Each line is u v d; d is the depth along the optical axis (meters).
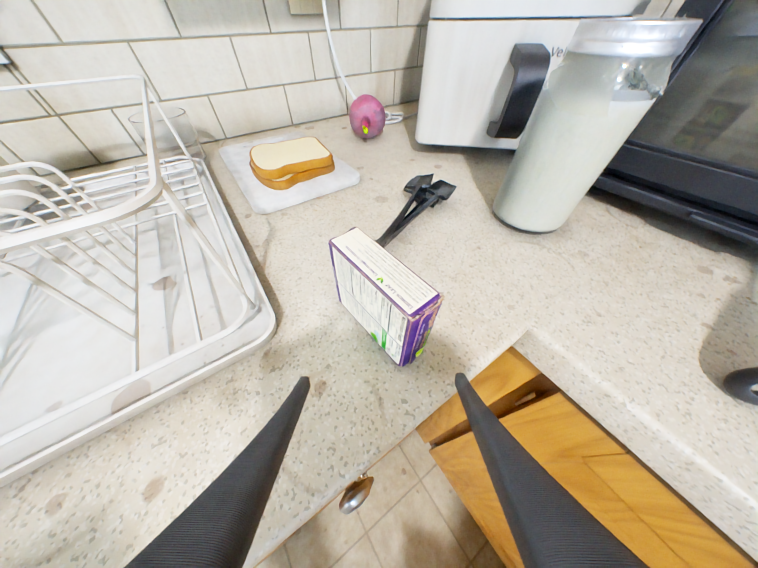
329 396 0.164
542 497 0.051
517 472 0.056
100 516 0.126
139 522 0.125
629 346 0.186
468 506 0.668
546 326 0.198
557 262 0.247
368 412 0.157
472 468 0.528
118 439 0.149
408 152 0.441
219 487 0.057
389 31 0.540
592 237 0.273
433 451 0.727
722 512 0.140
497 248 0.263
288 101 0.517
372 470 0.835
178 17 0.369
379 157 0.428
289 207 0.323
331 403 0.161
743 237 0.222
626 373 0.172
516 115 0.295
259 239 0.278
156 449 0.145
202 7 0.375
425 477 0.821
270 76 0.474
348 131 0.521
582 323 0.200
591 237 0.274
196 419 0.156
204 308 0.211
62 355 0.183
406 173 0.385
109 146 0.413
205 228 0.288
